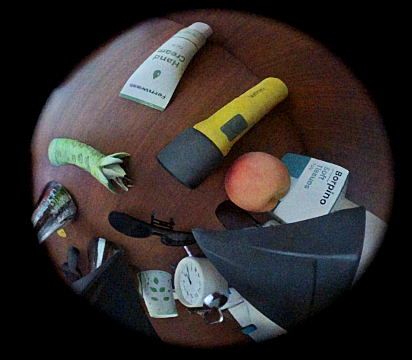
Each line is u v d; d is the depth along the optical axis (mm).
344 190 128
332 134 144
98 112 94
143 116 119
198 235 63
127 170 133
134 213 154
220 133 111
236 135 118
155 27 61
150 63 83
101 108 94
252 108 117
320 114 131
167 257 204
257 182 123
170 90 112
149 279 181
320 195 131
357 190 183
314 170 156
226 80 134
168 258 206
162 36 76
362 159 116
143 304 219
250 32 64
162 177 153
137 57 82
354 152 125
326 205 118
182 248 208
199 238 64
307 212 133
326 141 171
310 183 151
